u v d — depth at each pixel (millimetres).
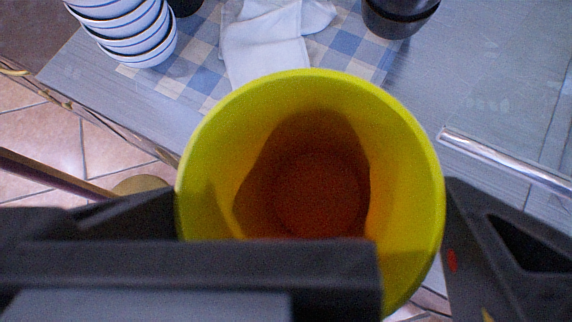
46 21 600
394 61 481
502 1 512
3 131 1426
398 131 97
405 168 107
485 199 81
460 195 83
